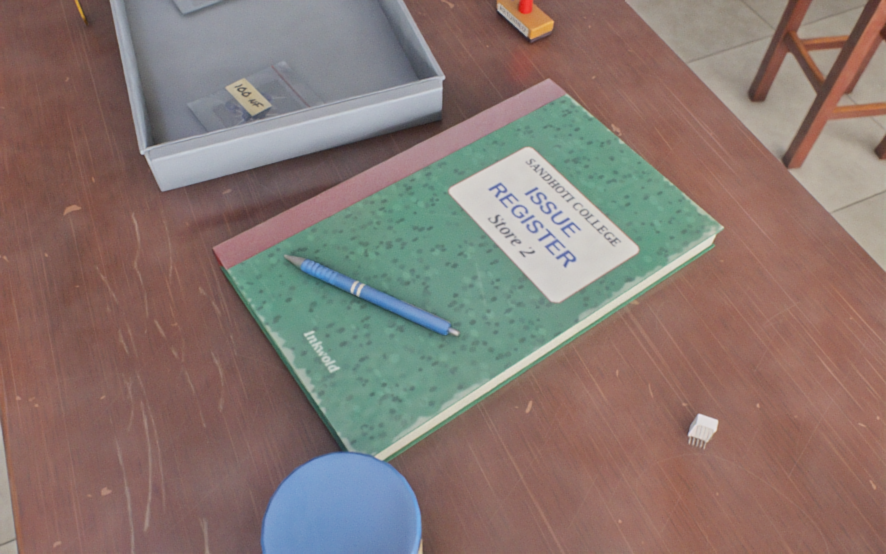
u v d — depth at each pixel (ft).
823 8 7.398
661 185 1.965
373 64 2.331
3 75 2.319
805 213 2.015
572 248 1.848
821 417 1.682
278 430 1.661
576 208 1.921
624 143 2.051
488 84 2.300
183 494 1.579
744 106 6.612
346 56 2.353
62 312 1.833
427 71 2.172
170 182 2.031
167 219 1.998
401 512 1.331
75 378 1.732
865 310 1.842
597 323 1.816
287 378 1.733
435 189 1.956
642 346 1.784
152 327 1.810
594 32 2.442
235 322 1.818
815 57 6.984
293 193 2.051
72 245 1.949
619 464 1.619
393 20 2.381
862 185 6.094
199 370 1.744
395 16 2.342
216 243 1.953
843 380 1.734
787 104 6.627
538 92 2.164
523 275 1.802
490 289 1.779
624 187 1.961
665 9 7.385
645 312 1.837
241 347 1.779
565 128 2.083
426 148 2.037
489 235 1.871
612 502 1.573
